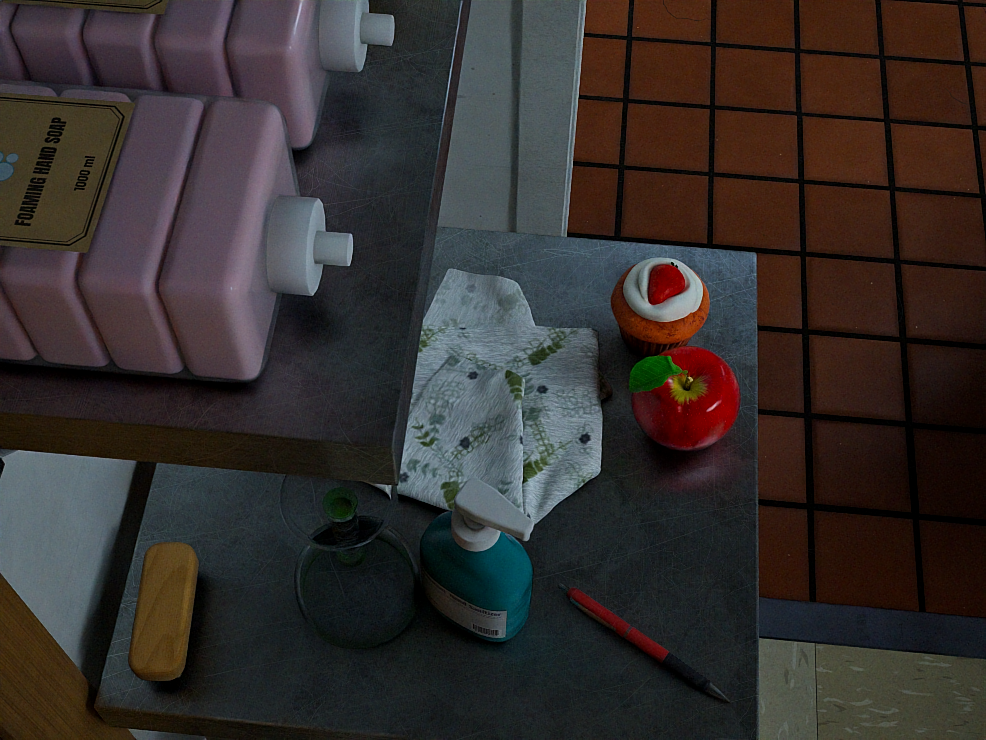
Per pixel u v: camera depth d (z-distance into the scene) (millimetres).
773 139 2284
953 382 2033
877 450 1971
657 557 952
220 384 548
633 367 952
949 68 2373
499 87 1588
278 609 930
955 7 2453
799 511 1919
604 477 985
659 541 959
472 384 1016
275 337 561
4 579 746
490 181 1740
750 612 931
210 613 928
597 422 989
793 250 2163
